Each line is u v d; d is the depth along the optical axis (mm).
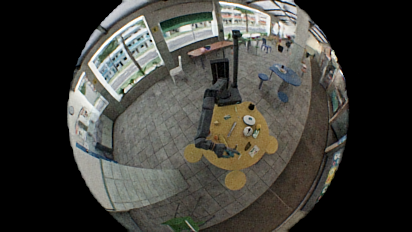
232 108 1188
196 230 405
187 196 1195
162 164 1600
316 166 712
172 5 1284
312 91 1852
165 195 657
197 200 1136
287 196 724
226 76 1047
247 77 2577
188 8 1688
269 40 5336
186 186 1222
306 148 1123
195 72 3128
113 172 302
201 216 908
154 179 741
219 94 586
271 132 1596
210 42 3539
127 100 2806
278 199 779
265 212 693
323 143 881
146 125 2221
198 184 1324
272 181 1070
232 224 698
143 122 2302
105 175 201
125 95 2618
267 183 1081
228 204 1019
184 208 1033
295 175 929
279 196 814
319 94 1685
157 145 1855
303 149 1150
